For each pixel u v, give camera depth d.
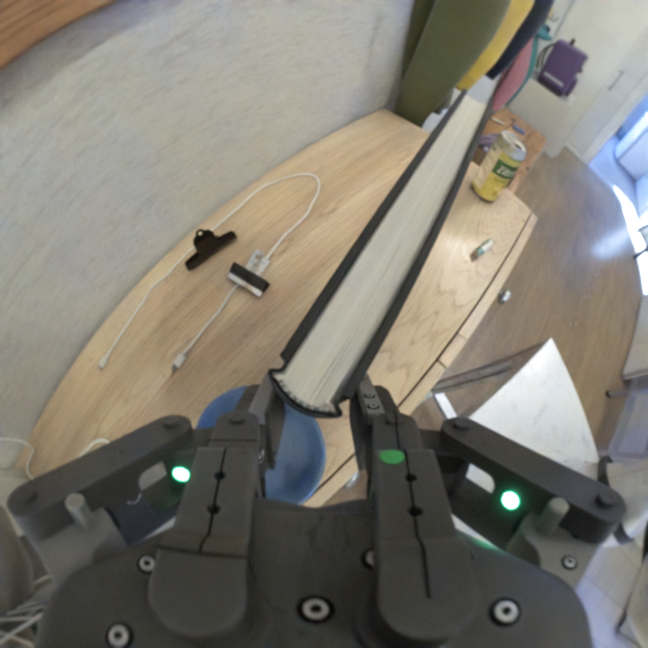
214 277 0.405
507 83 0.824
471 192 0.459
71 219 0.236
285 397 0.081
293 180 0.457
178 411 0.350
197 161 0.344
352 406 0.111
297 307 0.392
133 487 0.050
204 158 0.350
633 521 0.122
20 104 0.093
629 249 1.496
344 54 0.340
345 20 0.268
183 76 0.215
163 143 0.276
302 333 0.086
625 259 1.456
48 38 0.073
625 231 1.561
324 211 0.437
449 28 0.278
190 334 0.380
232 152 0.381
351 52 0.343
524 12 0.259
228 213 0.438
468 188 0.462
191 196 0.387
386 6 0.268
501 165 0.359
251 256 0.414
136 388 0.357
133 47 0.139
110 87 0.158
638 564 0.691
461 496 0.066
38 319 0.264
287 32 0.243
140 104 0.205
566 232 1.477
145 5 0.107
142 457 0.054
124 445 0.056
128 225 0.325
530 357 0.436
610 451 0.842
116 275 0.365
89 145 0.192
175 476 0.067
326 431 0.346
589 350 1.230
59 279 0.269
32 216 0.181
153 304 0.393
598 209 1.600
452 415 1.025
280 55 0.276
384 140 0.494
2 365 0.224
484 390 1.185
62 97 0.124
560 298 1.324
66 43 0.087
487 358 1.228
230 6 0.163
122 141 0.225
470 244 0.425
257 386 0.112
